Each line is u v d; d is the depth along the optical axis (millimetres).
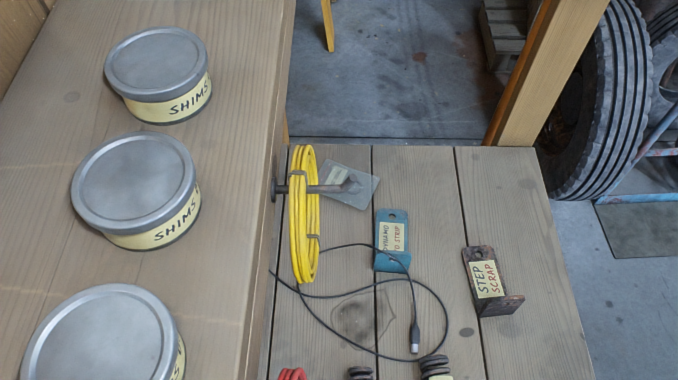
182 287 309
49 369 245
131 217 294
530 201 871
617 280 1707
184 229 325
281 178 898
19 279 312
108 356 248
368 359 718
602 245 1782
